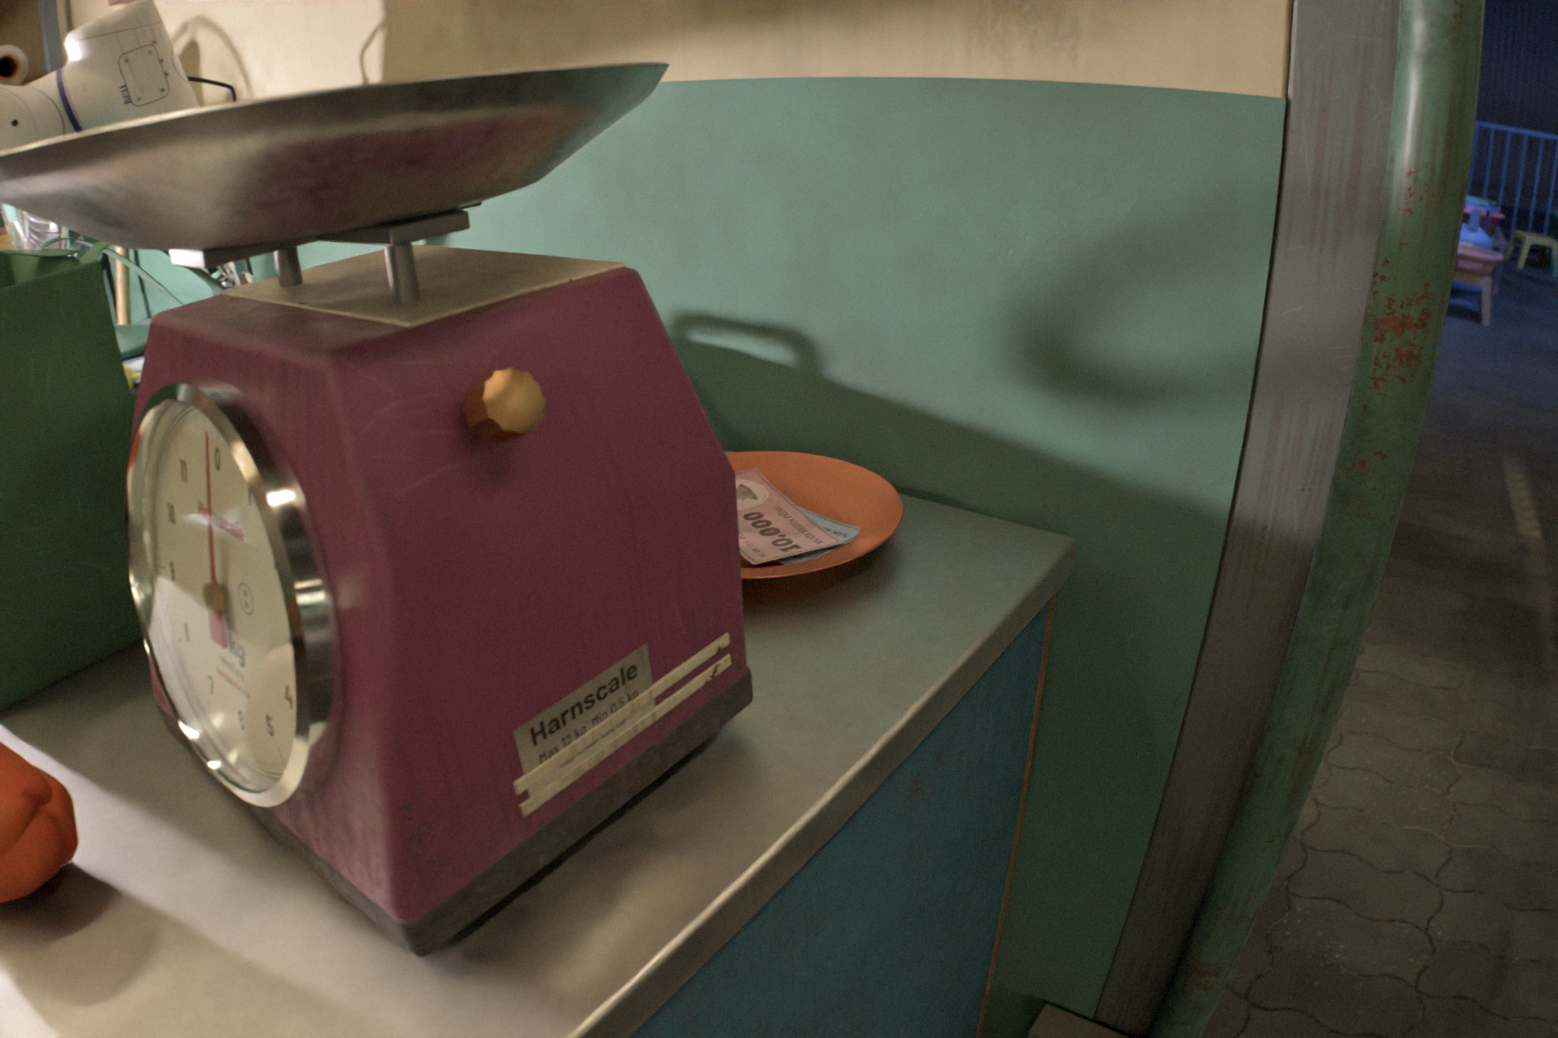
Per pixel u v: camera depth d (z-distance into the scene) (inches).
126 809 15.42
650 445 14.32
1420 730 61.04
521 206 33.57
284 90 39.99
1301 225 19.64
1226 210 20.45
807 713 18.52
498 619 12.30
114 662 19.86
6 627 17.67
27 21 59.86
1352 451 19.31
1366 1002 41.47
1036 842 31.49
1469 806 53.49
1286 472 22.08
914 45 23.12
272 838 15.09
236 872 14.27
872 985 22.44
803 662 20.10
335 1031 11.60
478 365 12.09
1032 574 23.17
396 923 12.12
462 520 11.56
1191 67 19.58
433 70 33.58
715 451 15.48
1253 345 21.34
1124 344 23.23
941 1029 29.94
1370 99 17.63
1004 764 26.21
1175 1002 28.34
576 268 14.21
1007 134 22.72
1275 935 46.50
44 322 17.14
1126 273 22.47
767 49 25.52
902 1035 26.18
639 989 12.84
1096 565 26.15
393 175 9.93
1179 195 20.94
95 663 19.76
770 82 25.86
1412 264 16.94
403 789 11.54
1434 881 48.27
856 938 20.50
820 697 18.98
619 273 14.20
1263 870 24.56
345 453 10.68
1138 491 24.57
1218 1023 41.79
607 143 30.11
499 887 13.36
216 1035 11.25
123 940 12.60
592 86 10.53
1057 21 20.84
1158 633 25.81
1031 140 22.44
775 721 18.32
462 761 12.30
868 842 19.43
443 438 11.53
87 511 18.92
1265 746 23.40
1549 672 65.50
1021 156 22.76
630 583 14.33
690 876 14.68
